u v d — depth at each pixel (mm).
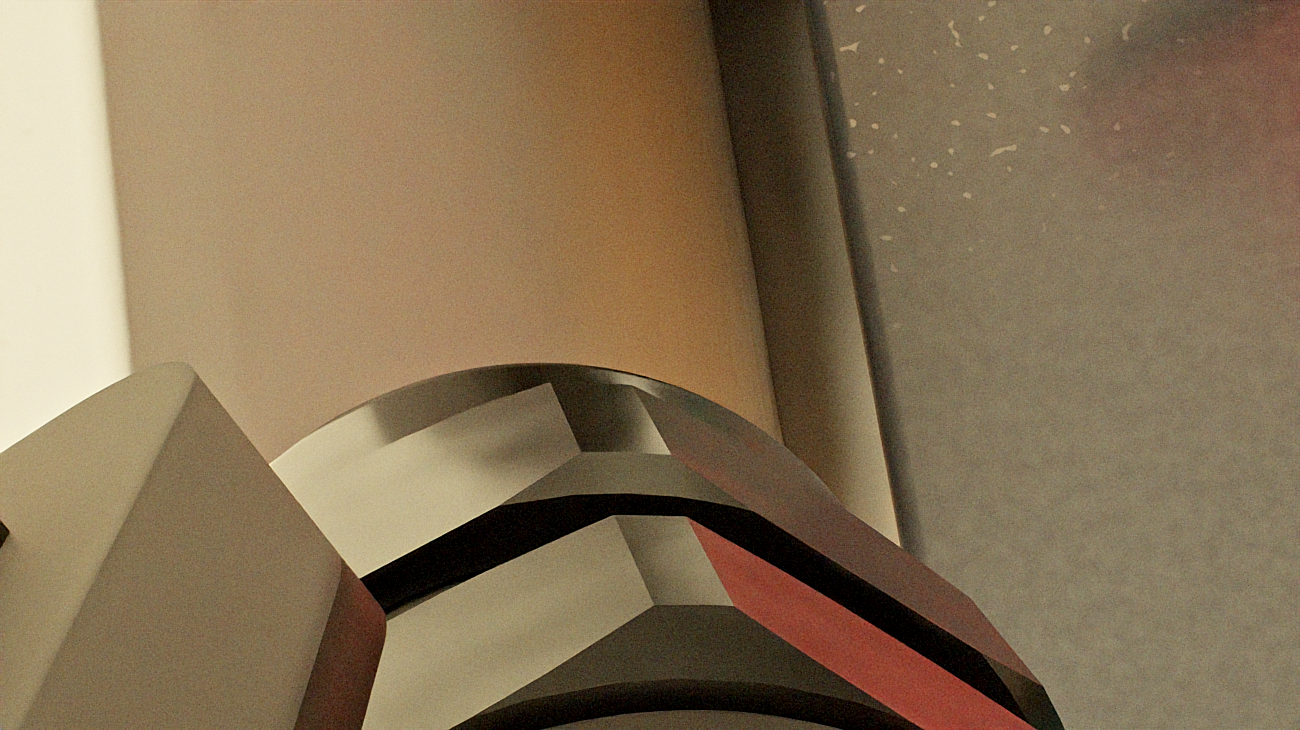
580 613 60
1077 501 340
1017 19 358
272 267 233
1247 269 344
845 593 71
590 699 58
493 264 356
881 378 349
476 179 355
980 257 350
